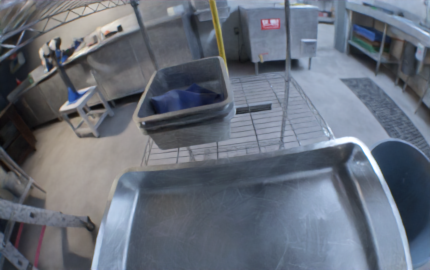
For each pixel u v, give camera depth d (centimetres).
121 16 199.4
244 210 29.8
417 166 34.3
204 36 228.4
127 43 161.1
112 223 26.7
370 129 111.1
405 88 133.1
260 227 26.7
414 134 86.7
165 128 44.2
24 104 203.3
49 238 90.0
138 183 35.6
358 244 18.2
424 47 60.3
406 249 9.2
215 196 33.2
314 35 160.9
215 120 42.6
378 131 106.7
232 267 22.5
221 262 23.5
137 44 165.1
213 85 65.9
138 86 198.5
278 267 20.7
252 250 24.0
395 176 46.0
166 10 198.0
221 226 28.4
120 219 29.1
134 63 177.8
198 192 34.5
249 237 25.9
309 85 172.9
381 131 105.6
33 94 191.8
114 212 28.3
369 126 113.6
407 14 89.4
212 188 34.3
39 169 161.5
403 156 40.8
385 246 13.9
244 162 30.5
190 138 48.0
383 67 177.9
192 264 23.9
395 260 10.3
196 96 56.2
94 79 187.7
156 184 35.3
